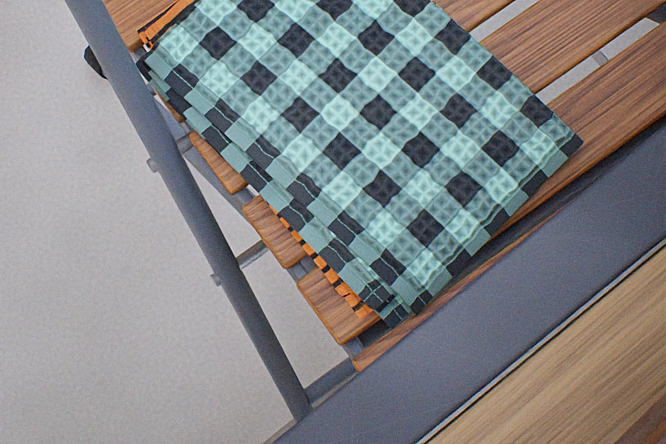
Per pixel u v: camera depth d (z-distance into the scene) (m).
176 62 0.854
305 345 1.276
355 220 0.828
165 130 0.849
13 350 1.280
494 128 0.841
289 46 0.857
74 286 1.294
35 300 1.292
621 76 0.863
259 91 0.849
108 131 1.333
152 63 0.851
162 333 1.282
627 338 0.540
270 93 0.849
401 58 0.853
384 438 0.532
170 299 1.290
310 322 1.282
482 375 0.537
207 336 1.280
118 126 1.334
